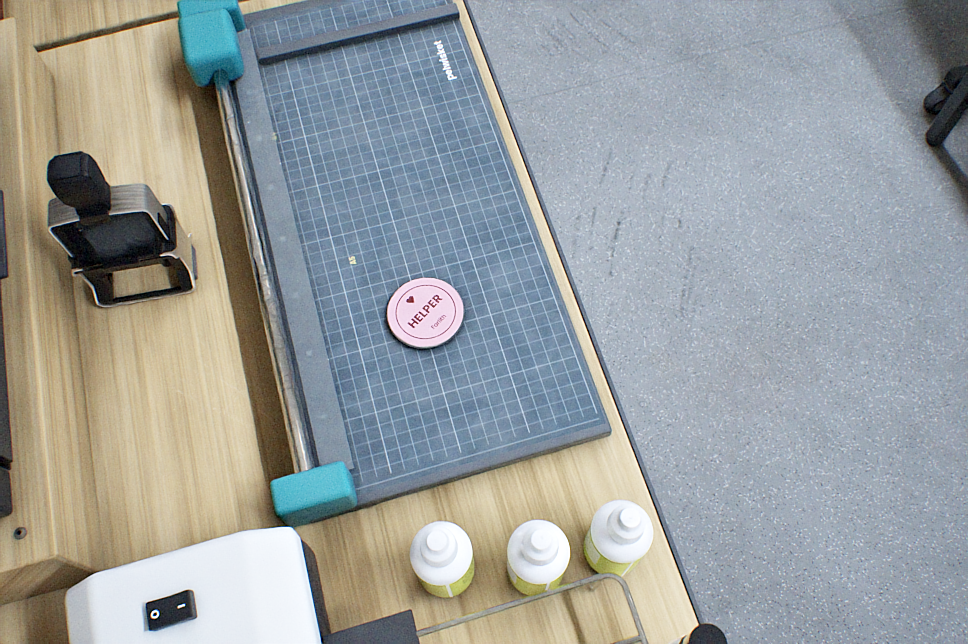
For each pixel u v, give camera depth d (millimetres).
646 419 1521
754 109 1796
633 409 1529
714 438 1505
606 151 1758
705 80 1829
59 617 568
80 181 542
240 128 711
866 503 1454
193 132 728
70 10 789
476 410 608
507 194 682
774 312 1603
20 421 545
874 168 1731
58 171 541
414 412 608
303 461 566
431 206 678
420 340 624
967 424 1508
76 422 599
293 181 689
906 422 1512
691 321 1598
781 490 1466
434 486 594
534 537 486
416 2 765
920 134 1765
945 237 1664
